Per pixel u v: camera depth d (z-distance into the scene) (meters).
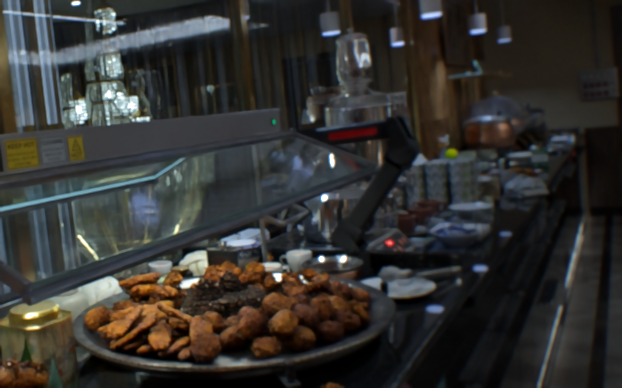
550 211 3.073
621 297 3.864
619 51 6.030
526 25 6.524
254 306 1.214
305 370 1.072
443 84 5.143
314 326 1.068
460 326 1.529
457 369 1.487
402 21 4.352
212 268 1.494
